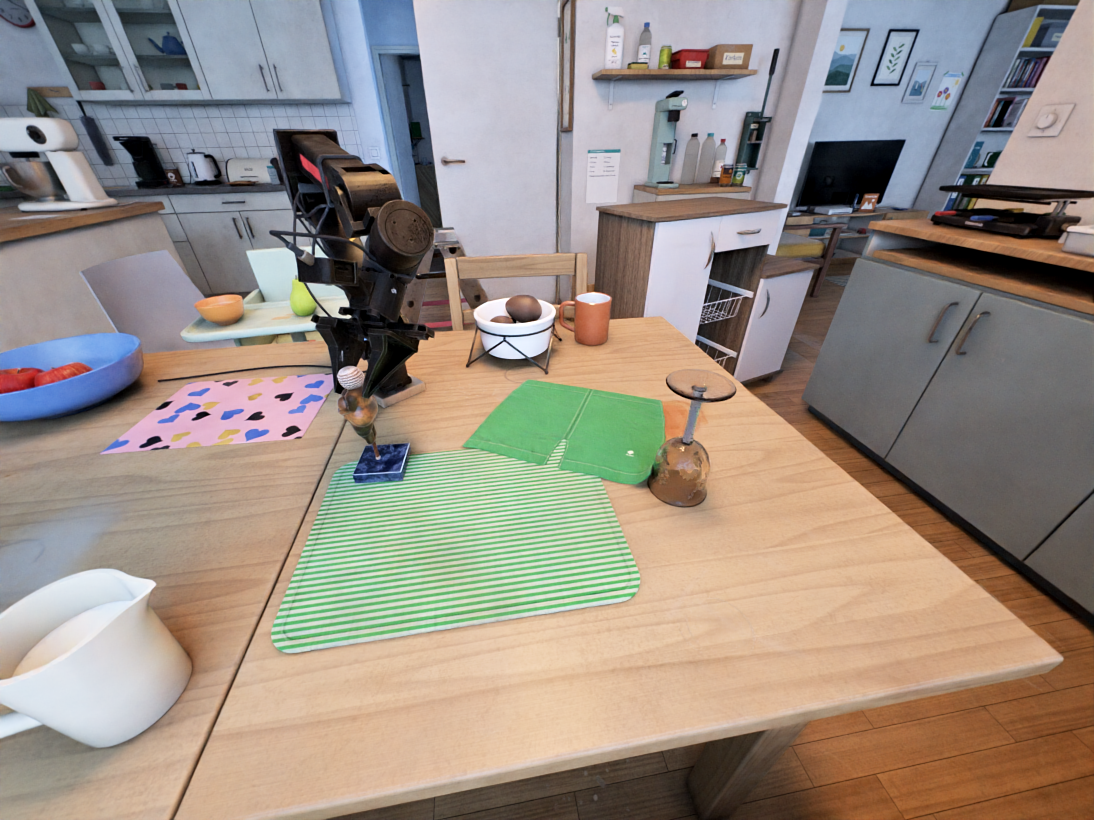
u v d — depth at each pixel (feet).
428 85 8.113
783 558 1.407
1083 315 3.378
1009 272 4.115
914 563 1.382
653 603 1.277
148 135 10.701
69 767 0.960
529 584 1.328
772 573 1.359
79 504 1.686
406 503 1.642
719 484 1.719
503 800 2.707
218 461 1.906
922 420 4.657
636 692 1.070
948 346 4.326
